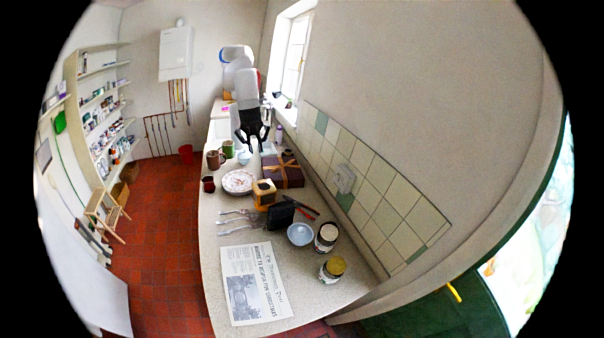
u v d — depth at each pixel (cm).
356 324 92.7
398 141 43.9
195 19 129.8
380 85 45.9
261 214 69.6
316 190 88.2
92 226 65.3
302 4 86.3
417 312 52.4
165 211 145.7
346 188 63.2
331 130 73.1
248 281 44.7
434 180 34.4
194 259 116.5
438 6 18.4
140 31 93.3
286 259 55.0
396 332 60.9
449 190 30.4
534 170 8.3
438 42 24.3
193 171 208.5
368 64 48.1
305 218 72.1
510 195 14.3
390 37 36.9
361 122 56.8
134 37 92.8
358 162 59.9
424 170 37.0
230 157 96.3
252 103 49.7
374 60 45.4
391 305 43.3
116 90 118.3
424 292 32.6
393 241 46.7
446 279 27.0
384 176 49.4
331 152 75.2
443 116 29.8
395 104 42.5
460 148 27.0
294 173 87.2
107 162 116.2
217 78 198.4
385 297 46.2
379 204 52.1
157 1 77.0
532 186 8.9
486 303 19.5
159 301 71.2
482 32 11.8
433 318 42.2
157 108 177.4
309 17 101.9
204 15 131.9
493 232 17.3
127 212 122.4
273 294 42.8
